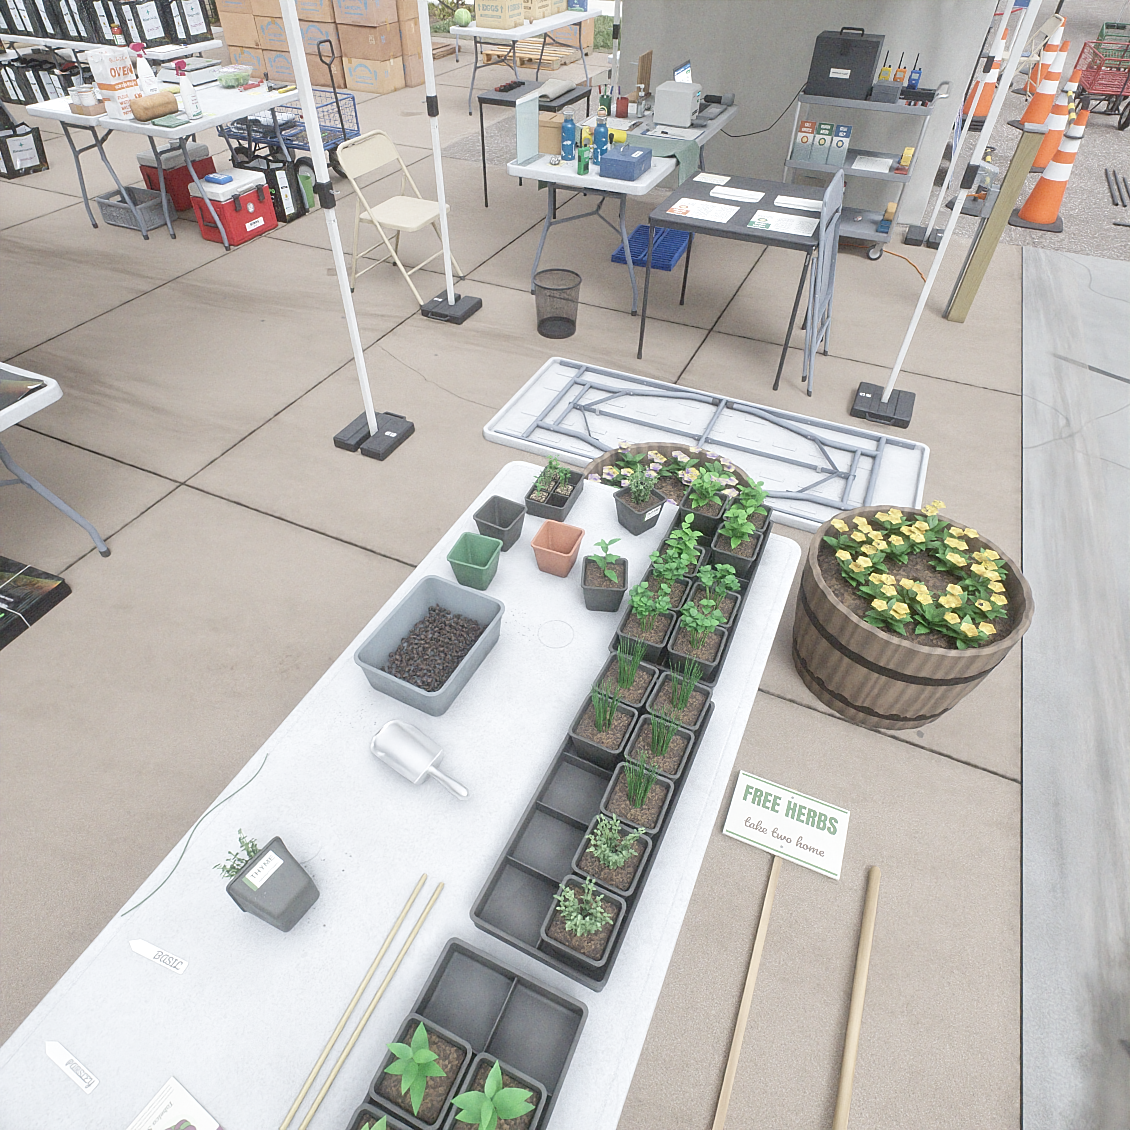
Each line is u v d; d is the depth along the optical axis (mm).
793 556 1602
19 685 2230
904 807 1966
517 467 1829
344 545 2698
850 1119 1475
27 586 2442
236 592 2520
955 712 2188
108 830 1900
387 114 7277
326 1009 963
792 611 2478
